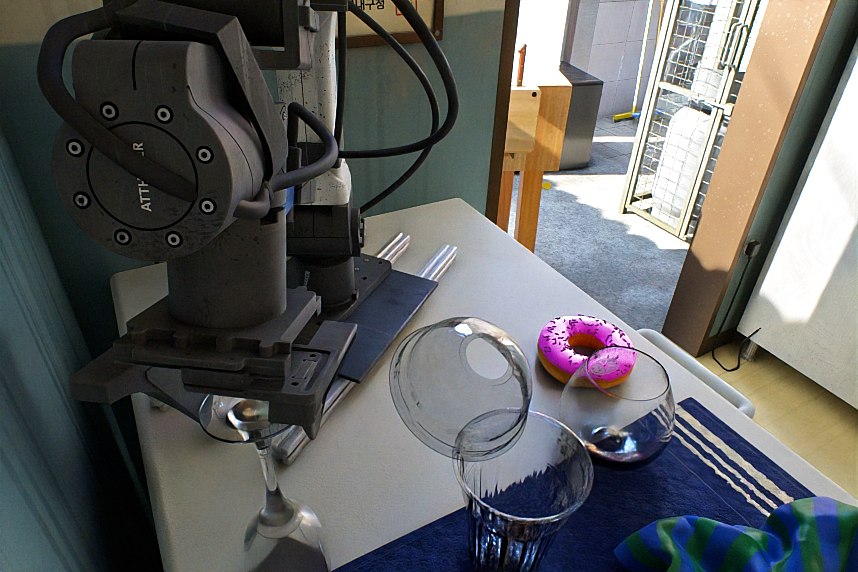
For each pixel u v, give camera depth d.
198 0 0.231
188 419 0.560
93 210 0.190
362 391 0.599
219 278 0.266
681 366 0.649
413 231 0.883
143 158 0.180
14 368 0.448
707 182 2.518
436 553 0.451
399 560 0.445
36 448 0.445
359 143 0.931
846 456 1.627
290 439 0.518
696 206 2.585
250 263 0.270
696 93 2.311
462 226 0.901
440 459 0.530
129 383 0.280
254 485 0.501
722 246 1.757
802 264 1.676
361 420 0.566
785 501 0.500
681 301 1.948
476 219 0.921
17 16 0.642
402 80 0.912
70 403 0.627
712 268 1.808
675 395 0.608
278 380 0.262
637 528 0.474
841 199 1.539
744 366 1.932
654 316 2.148
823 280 1.634
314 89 0.498
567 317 0.659
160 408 0.565
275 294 0.287
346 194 0.559
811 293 1.674
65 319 0.751
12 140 0.699
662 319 2.134
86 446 0.647
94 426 0.738
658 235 2.667
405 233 0.877
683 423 0.571
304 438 0.535
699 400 0.603
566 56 3.511
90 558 0.515
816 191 1.590
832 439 1.678
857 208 1.510
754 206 1.640
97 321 0.866
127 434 0.994
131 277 0.756
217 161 0.187
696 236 1.830
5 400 0.403
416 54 0.902
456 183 1.070
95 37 0.216
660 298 2.246
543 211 2.830
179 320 0.277
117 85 0.178
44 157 0.724
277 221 0.278
